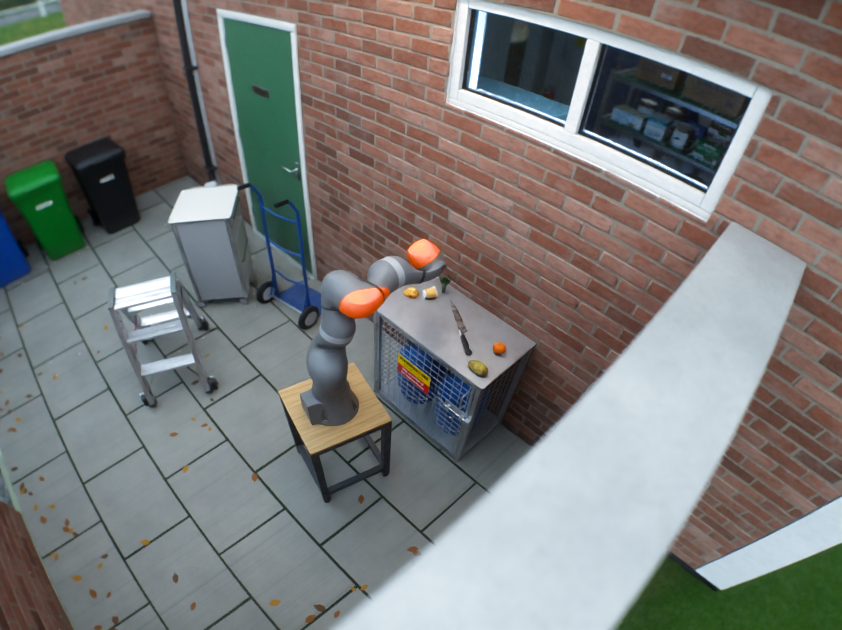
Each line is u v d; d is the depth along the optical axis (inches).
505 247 86.07
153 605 80.99
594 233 70.36
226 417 114.78
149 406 111.97
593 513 26.64
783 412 59.74
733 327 38.91
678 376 34.55
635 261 67.47
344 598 86.64
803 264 47.55
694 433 30.87
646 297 69.26
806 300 50.25
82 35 129.76
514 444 114.56
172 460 104.91
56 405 111.74
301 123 110.80
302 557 92.02
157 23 142.04
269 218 155.65
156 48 151.90
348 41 84.23
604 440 30.34
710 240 56.70
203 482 101.88
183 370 123.83
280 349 131.41
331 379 74.70
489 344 92.59
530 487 27.81
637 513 26.63
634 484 28.04
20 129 133.64
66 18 238.57
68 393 114.83
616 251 69.09
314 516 98.81
